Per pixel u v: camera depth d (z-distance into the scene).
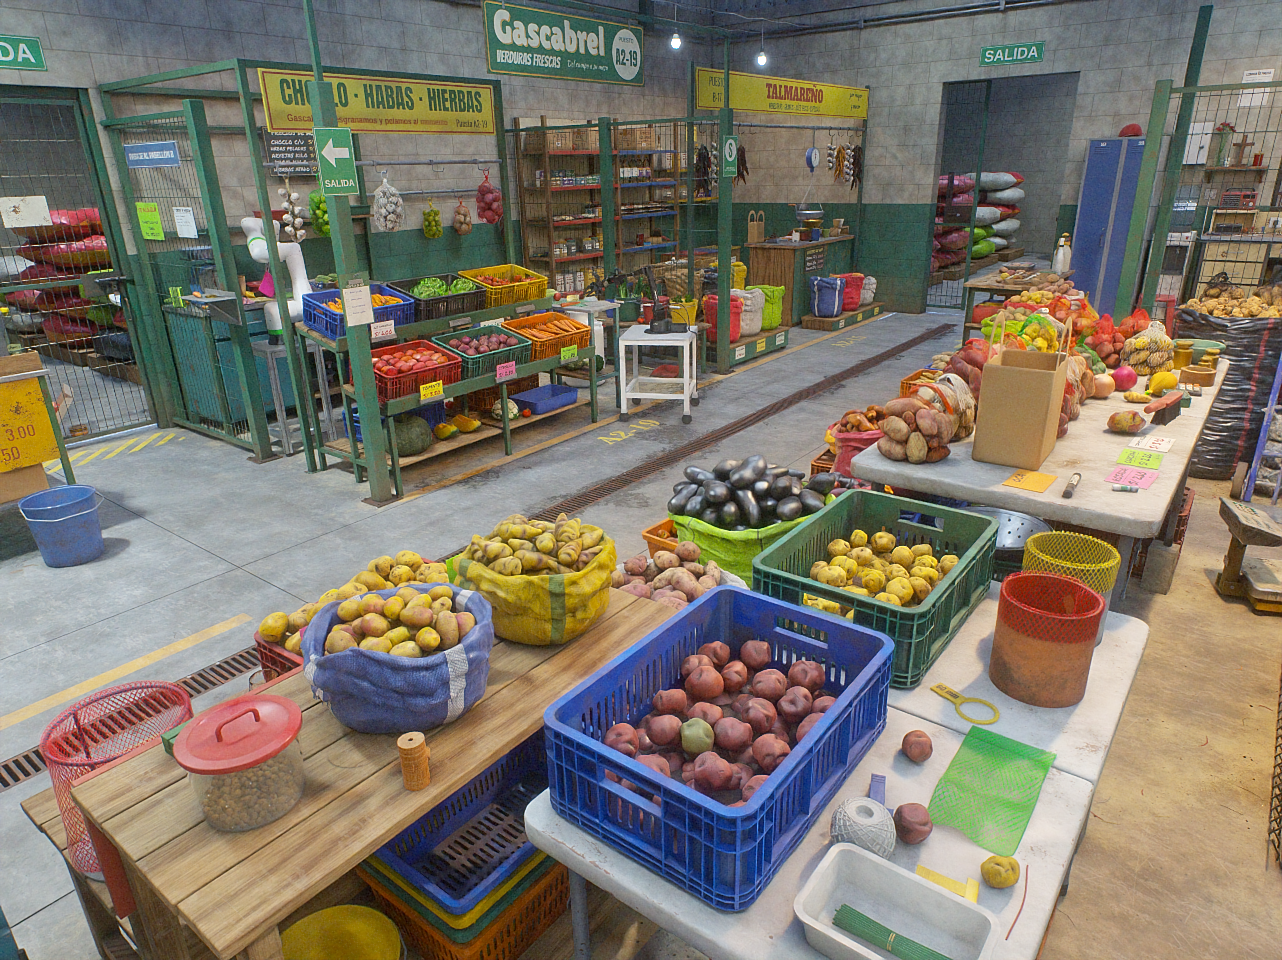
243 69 4.127
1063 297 5.140
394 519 4.213
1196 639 2.995
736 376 6.856
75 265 7.743
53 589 3.584
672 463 4.900
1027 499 1.860
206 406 5.647
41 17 4.803
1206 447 4.347
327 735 1.450
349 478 4.795
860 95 8.730
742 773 1.260
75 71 4.985
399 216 4.912
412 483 4.693
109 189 5.271
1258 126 7.084
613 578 2.223
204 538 4.050
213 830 1.246
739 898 1.075
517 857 1.614
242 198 5.918
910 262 9.250
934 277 11.400
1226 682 2.748
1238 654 2.899
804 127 7.978
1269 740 2.474
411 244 7.126
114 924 1.860
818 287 8.546
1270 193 7.169
